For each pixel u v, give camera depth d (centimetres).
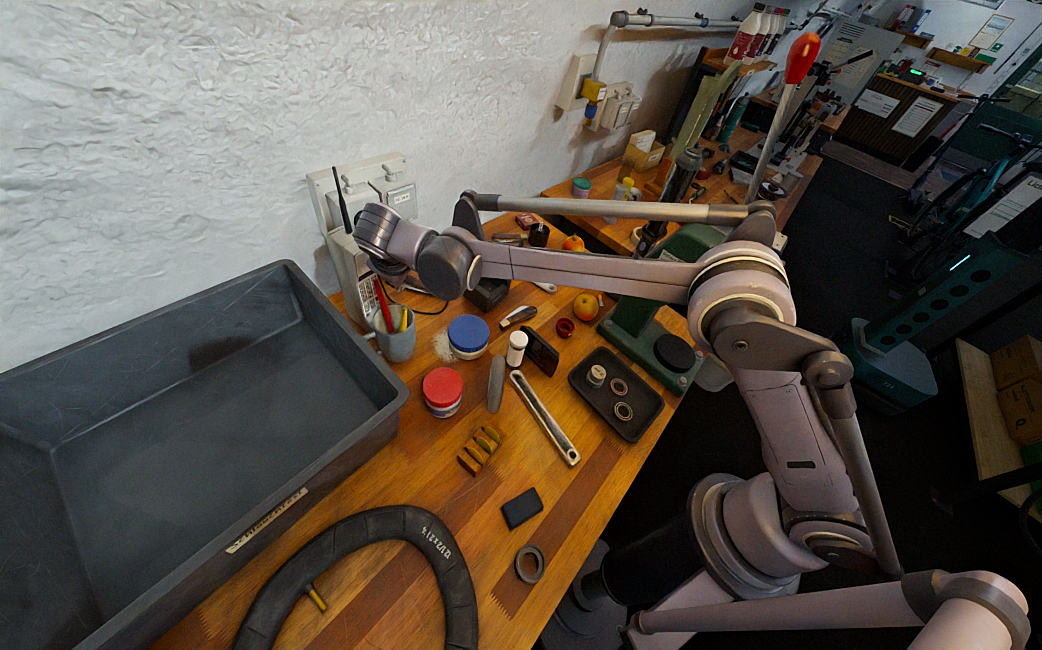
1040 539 157.6
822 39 403.4
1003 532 156.9
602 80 108.9
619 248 105.1
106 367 47.2
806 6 223.3
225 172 50.7
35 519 38.3
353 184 64.9
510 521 49.4
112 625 29.2
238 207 55.4
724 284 24.3
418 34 57.9
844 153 543.4
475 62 70.5
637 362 73.9
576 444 60.4
